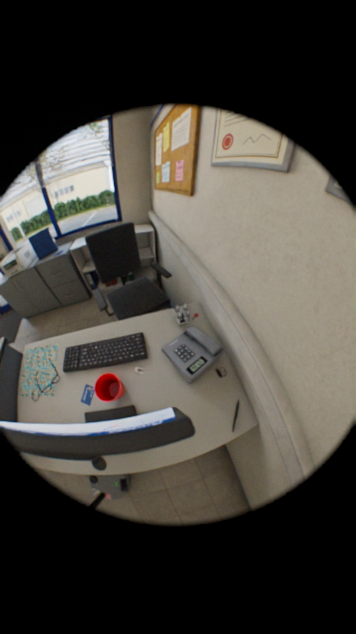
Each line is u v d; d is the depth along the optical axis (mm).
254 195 235
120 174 961
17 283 996
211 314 675
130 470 283
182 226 727
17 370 415
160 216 1127
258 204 239
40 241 948
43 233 918
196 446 358
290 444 193
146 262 2036
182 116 225
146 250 1757
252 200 249
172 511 403
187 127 257
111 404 437
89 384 473
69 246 1207
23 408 321
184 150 370
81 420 374
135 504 427
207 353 529
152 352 588
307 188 112
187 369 487
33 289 1185
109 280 1094
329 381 154
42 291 1277
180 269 972
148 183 1150
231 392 487
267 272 296
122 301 1087
